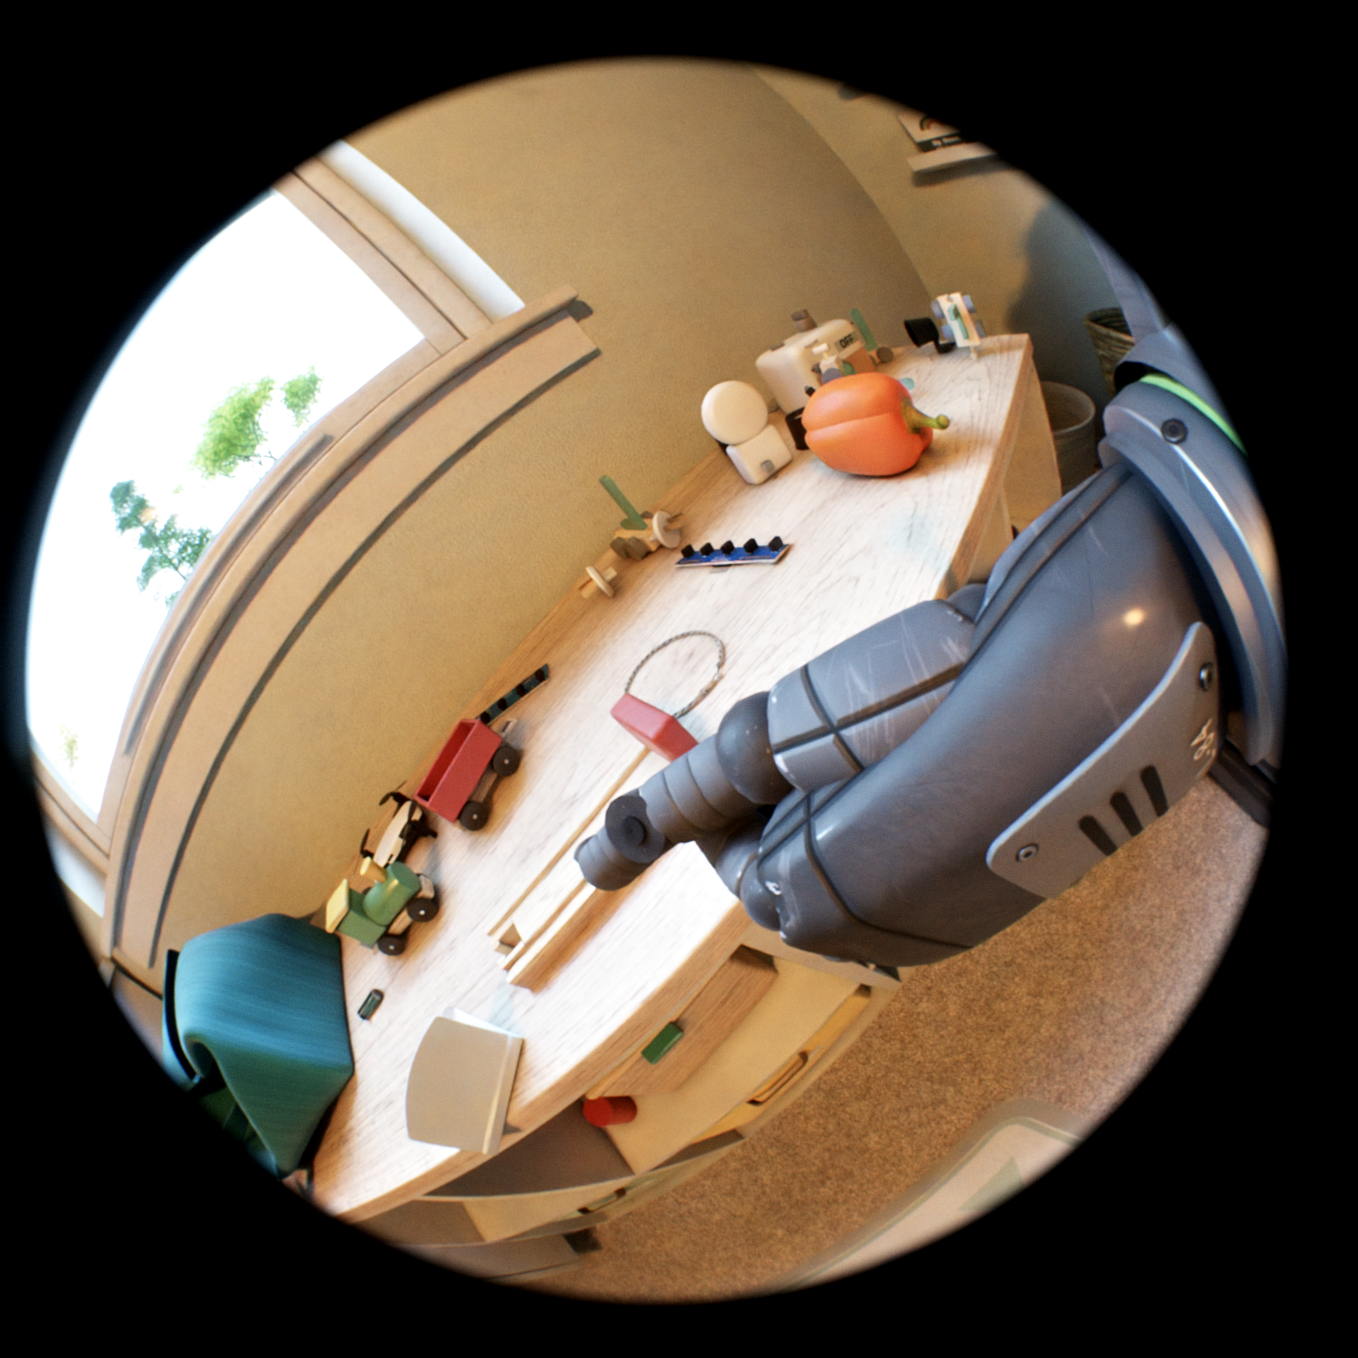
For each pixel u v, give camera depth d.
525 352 0.379
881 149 0.404
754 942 0.183
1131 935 0.293
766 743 0.065
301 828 0.375
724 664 0.247
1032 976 0.379
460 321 0.400
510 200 0.295
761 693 0.072
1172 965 0.201
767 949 0.192
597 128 0.278
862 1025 0.454
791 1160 0.370
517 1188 0.171
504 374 0.376
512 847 0.251
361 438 0.306
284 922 0.264
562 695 0.332
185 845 0.282
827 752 0.056
